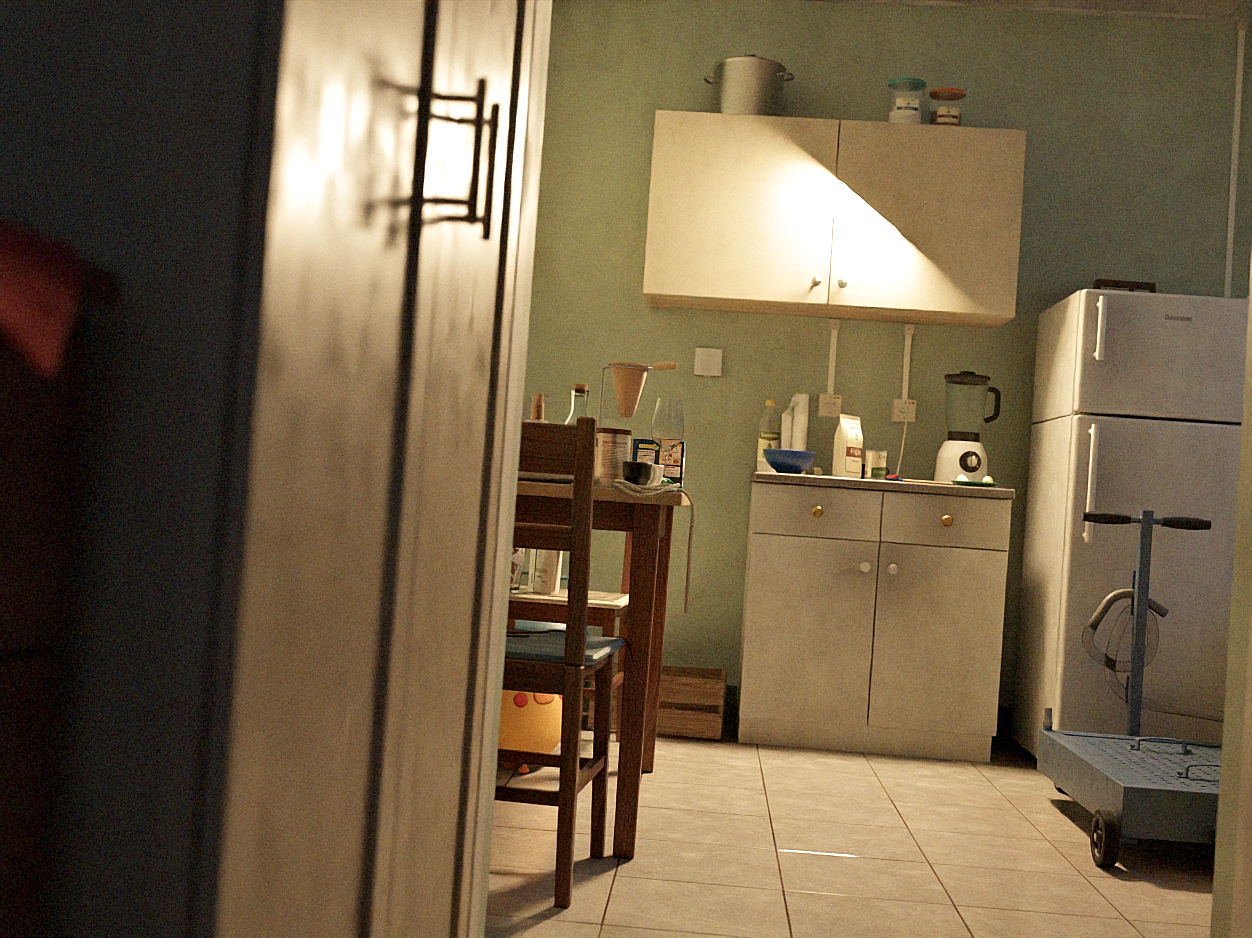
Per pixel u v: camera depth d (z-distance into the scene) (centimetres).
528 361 498.1
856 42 494.3
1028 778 424.5
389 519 127.9
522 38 180.7
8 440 72.7
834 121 462.8
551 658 264.7
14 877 76.5
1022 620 472.5
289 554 98.1
